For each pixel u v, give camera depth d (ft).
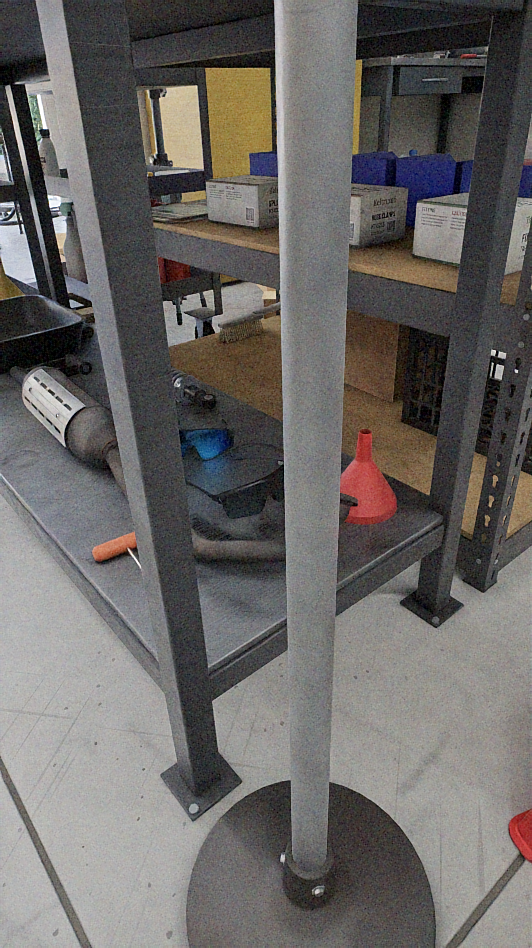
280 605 2.432
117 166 1.253
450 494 2.827
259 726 2.701
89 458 3.260
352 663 2.986
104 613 2.570
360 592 2.645
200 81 5.511
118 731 2.705
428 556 3.094
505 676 2.886
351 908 1.971
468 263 2.331
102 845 2.287
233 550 2.512
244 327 6.219
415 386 4.865
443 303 2.913
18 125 5.157
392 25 2.245
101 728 2.721
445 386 2.626
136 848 2.273
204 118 5.672
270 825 2.231
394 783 2.454
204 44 3.058
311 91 0.795
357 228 3.544
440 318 2.957
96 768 2.556
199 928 1.985
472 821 2.314
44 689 2.917
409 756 2.552
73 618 3.321
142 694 2.872
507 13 1.898
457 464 2.733
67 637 3.202
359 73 9.229
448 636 3.113
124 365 1.449
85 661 3.057
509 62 1.962
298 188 0.862
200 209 4.938
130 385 1.477
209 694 2.188
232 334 6.134
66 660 3.067
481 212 2.217
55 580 3.597
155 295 1.425
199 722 2.216
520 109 2.030
